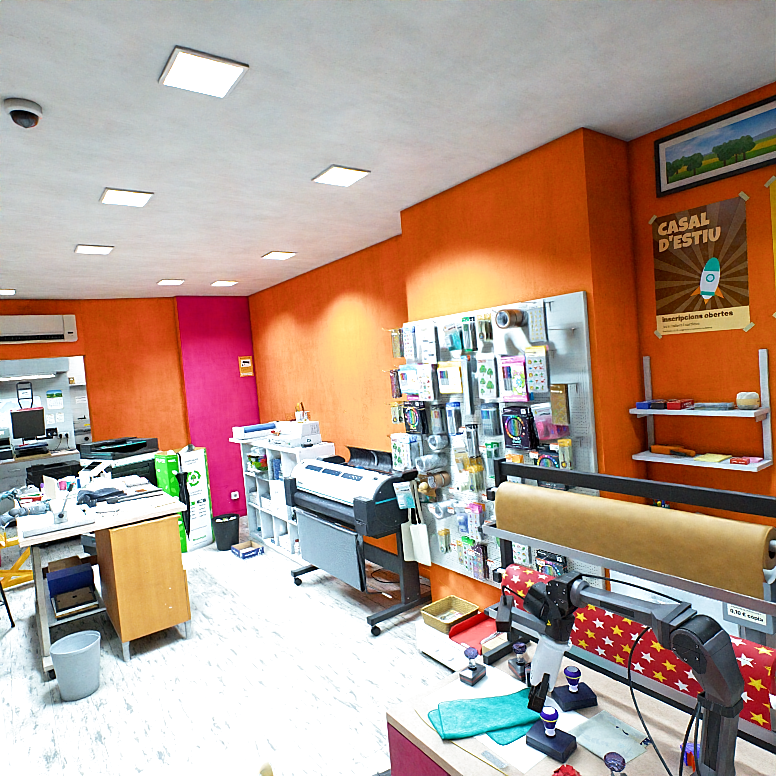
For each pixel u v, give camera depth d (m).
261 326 6.804
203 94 1.944
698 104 2.402
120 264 4.603
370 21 1.627
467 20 1.662
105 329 6.327
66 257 4.203
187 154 2.475
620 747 1.243
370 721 2.754
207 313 6.745
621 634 1.299
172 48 1.678
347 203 3.423
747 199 2.361
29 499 4.391
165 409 6.595
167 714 2.954
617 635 1.308
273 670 3.302
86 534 5.755
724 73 2.137
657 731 1.290
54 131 2.149
